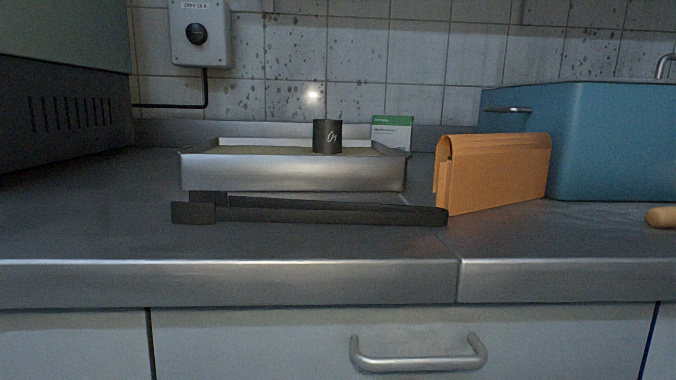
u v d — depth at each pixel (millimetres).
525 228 376
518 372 373
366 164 500
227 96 923
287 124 933
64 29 575
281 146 705
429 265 295
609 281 310
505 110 552
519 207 456
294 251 301
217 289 286
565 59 962
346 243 321
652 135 474
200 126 919
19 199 428
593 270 306
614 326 368
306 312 341
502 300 307
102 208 403
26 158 509
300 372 355
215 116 932
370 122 963
